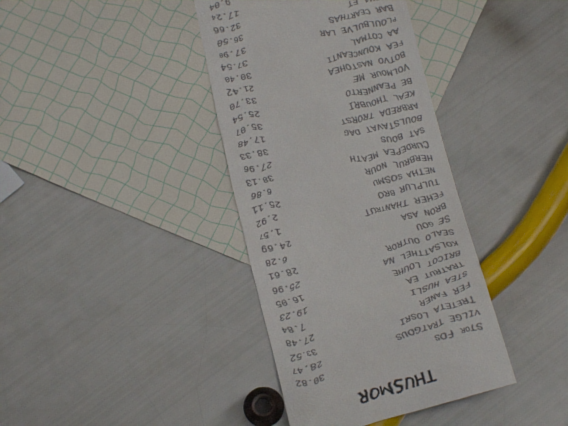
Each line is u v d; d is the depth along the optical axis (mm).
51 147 469
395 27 475
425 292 442
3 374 450
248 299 452
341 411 434
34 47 480
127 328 452
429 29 475
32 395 447
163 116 471
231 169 464
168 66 476
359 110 467
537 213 446
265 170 463
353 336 443
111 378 447
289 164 463
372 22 476
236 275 455
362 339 441
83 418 444
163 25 480
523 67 470
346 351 441
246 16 479
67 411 445
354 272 451
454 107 467
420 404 428
